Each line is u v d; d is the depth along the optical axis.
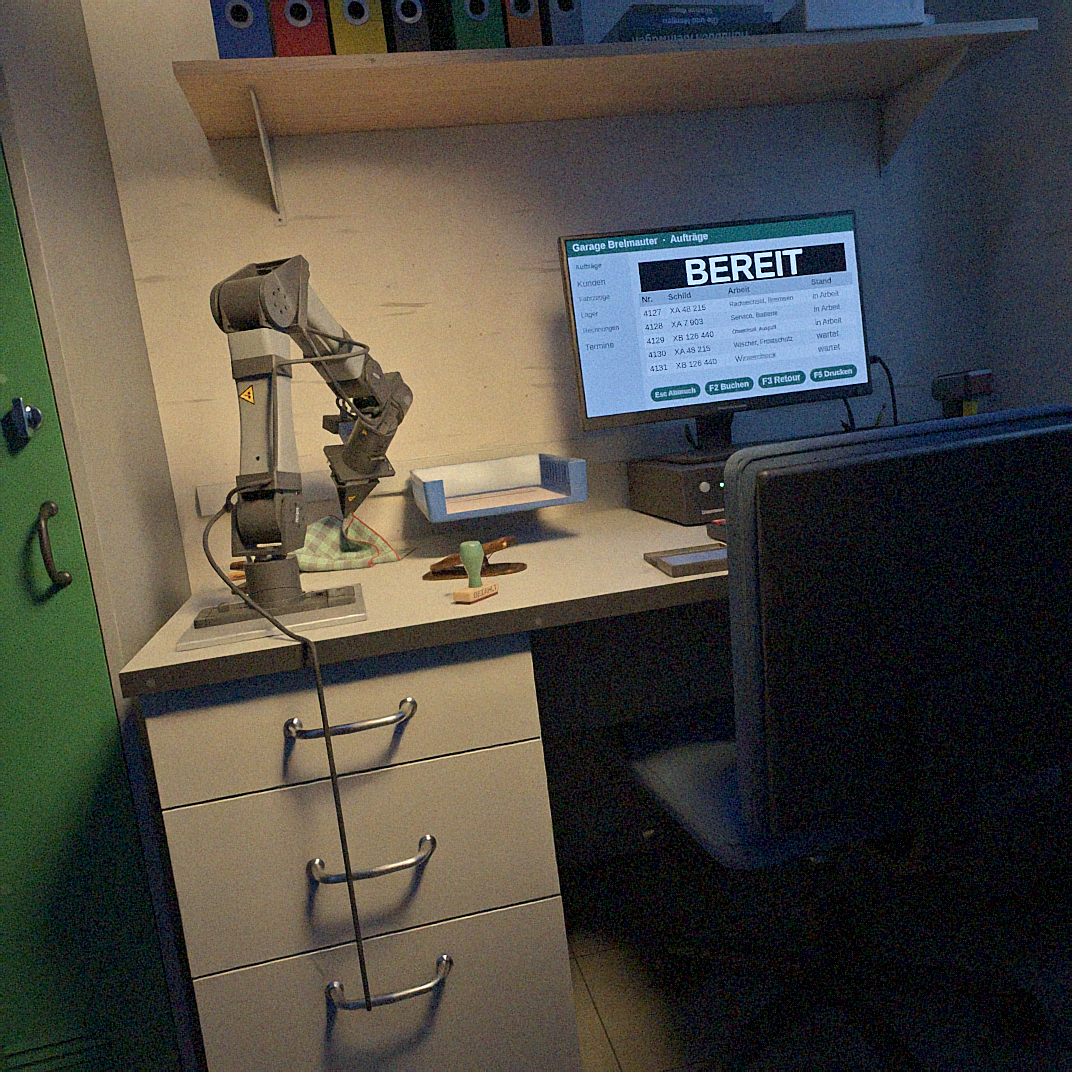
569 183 1.714
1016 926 1.534
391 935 1.056
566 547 1.389
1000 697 1.004
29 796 1.176
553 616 1.025
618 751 1.330
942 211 1.873
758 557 0.912
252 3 1.304
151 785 1.223
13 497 1.129
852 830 1.041
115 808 1.199
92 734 1.182
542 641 1.644
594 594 1.038
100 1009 1.227
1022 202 1.785
